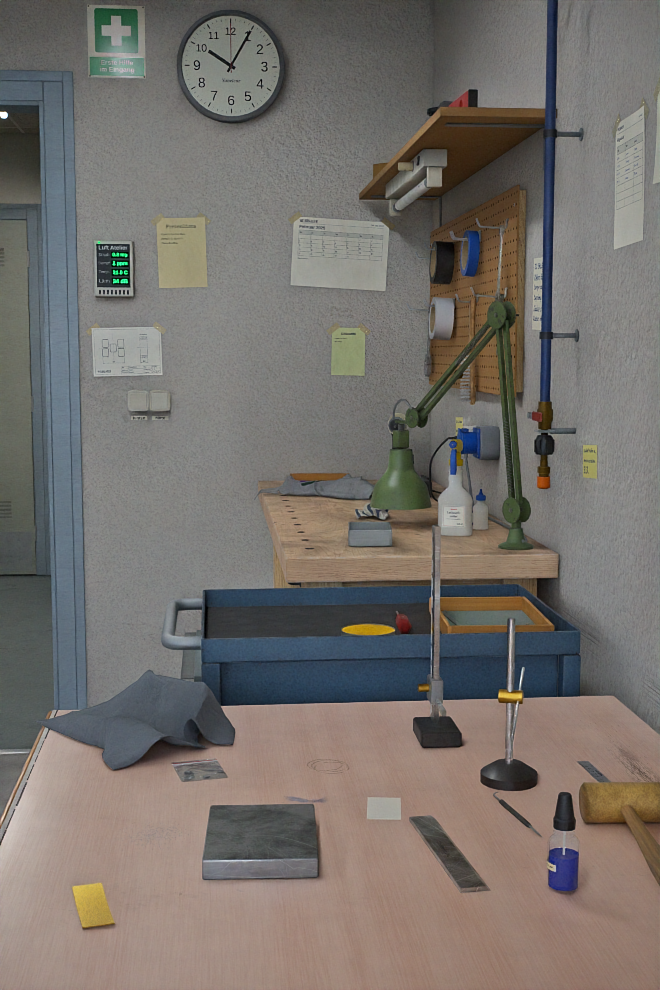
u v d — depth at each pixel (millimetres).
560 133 2333
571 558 2440
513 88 2862
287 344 3924
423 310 3771
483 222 3084
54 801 1526
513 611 2339
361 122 3870
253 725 1836
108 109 3794
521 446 2824
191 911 1226
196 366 3905
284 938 1170
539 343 2660
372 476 3997
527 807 1506
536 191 2671
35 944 1158
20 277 7180
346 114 3863
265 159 3855
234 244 3875
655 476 1972
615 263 2156
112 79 3786
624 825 1448
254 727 1826
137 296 3865
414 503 2854
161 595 3975
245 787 1575
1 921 1205
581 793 1462
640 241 2029
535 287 2683
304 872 1301
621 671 2147
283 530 2842
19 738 4270
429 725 1761
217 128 3831
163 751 1717
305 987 1080
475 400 3161
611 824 1452
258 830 1375
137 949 1148
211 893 1267
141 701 1856
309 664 2042
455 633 2031
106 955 1137
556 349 2529
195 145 3830
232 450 3945
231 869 1297
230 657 1998
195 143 3830
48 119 3770
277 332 3917
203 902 1246
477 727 1826
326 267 3906
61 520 3907
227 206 3860
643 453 2026
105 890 1274
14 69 3756
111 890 1274
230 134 3836
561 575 2511
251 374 3924
